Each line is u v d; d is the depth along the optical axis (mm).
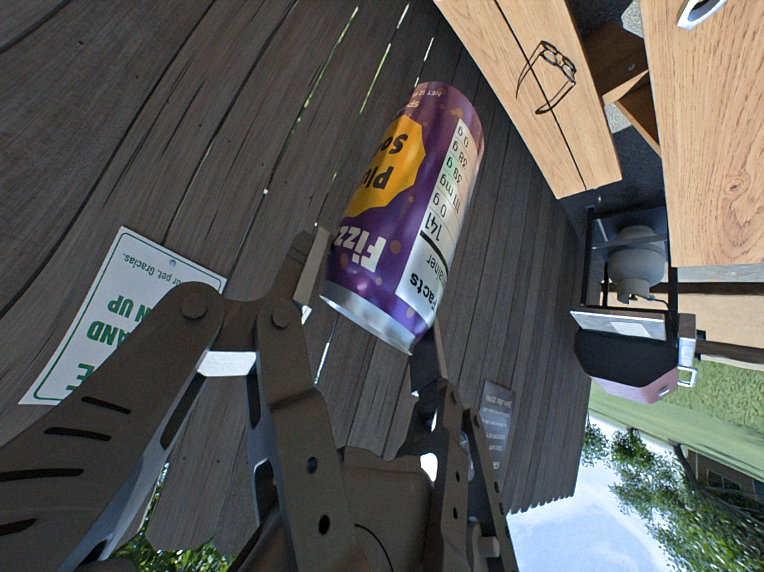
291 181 522
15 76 288
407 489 55
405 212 80
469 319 870
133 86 351
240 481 446
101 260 329
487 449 91
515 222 1076
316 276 69
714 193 324
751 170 280
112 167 337
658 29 218
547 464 1299
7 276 280
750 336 1455
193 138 410
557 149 722
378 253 75
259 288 483
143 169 363
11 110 285
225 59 438
